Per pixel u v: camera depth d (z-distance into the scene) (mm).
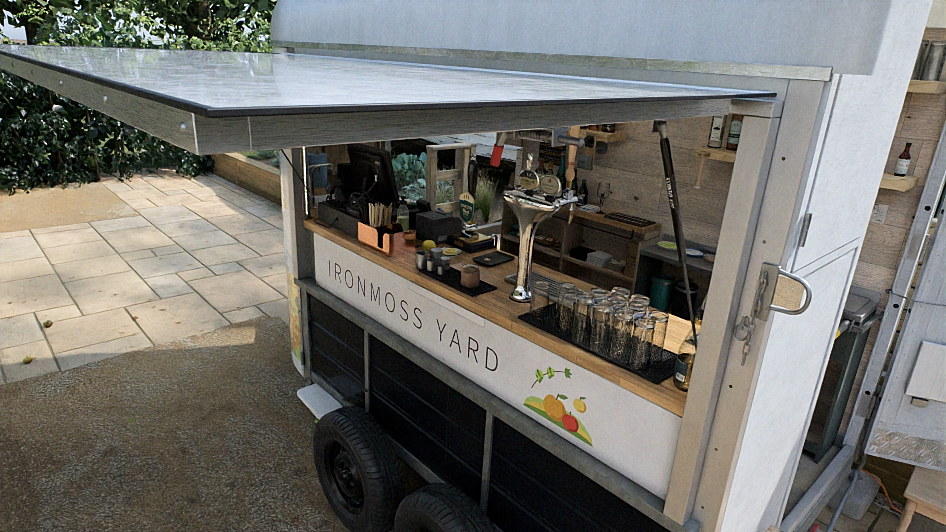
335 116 618
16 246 6297
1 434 3374
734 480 1563
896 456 2745
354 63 1809
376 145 4243
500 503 2282
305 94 653
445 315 2282
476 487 2381
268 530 2816
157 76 826
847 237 1625
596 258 3631
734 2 1276
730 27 1291
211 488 3059
